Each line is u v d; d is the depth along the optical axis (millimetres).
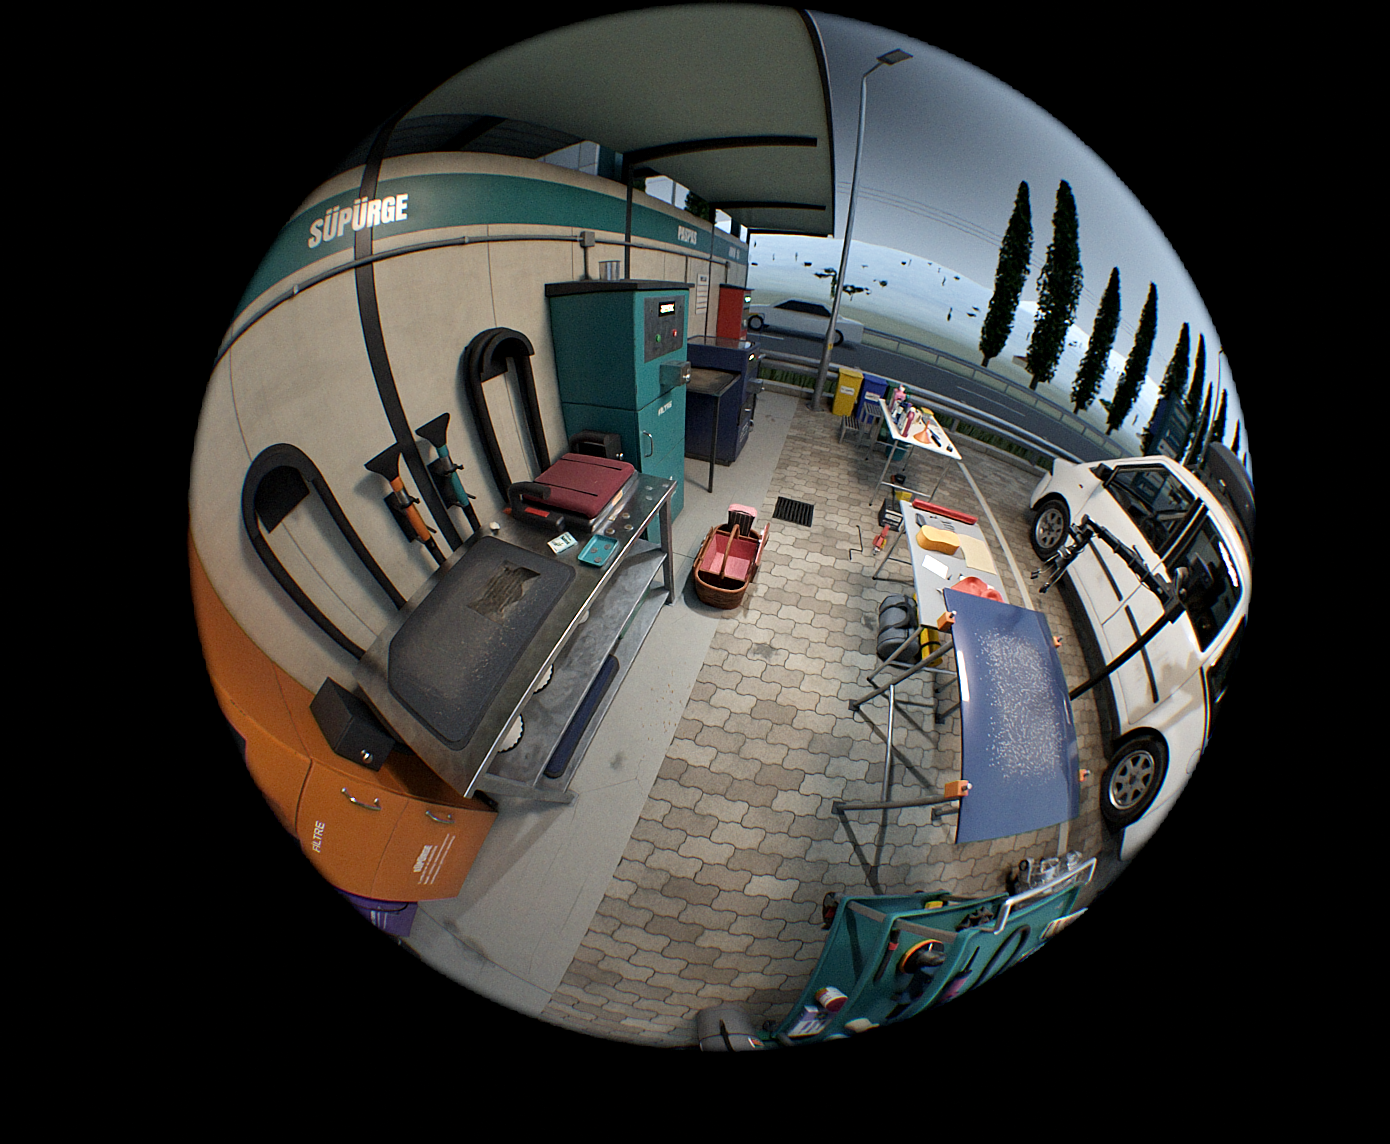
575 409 1448
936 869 697
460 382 870
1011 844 663
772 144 848
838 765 1159
